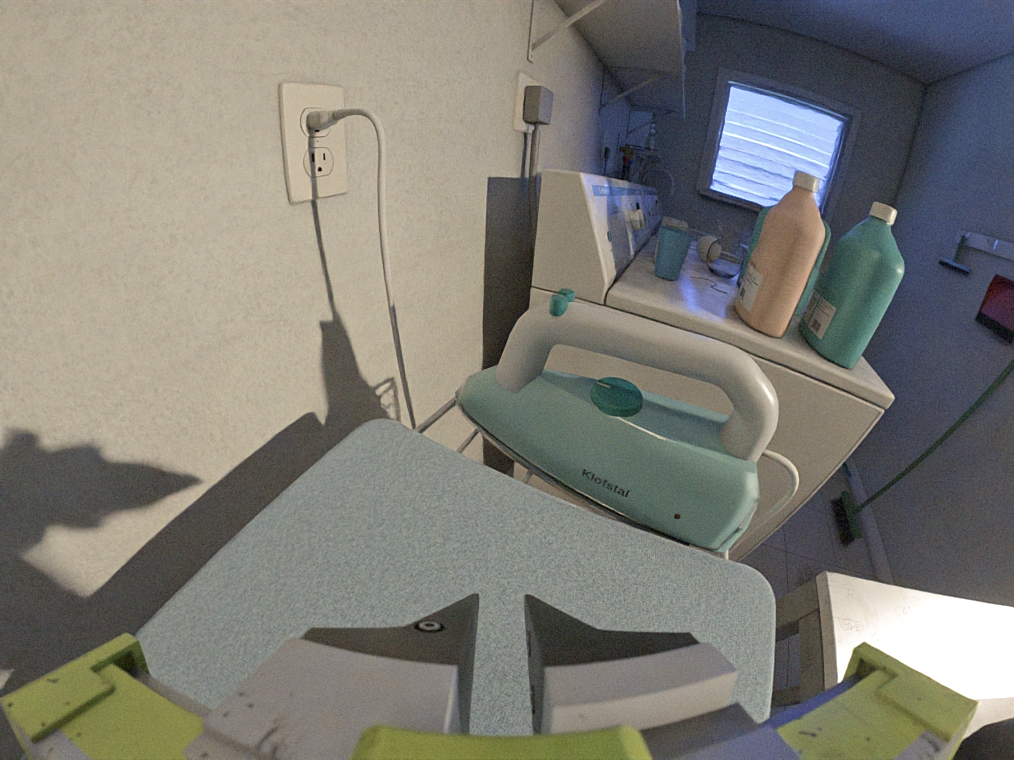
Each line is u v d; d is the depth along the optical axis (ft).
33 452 0.241
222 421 0.756
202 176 0.485
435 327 1.708
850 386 1.235
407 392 1.156
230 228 0.614
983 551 1.295
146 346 0.493
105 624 0.358
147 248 0.430
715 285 2.047
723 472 0.632
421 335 1.619
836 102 3.530
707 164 5.656
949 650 0.334
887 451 3.497
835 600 0.580
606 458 0.738
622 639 0.201
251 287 0.740
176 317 0.554
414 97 0.954
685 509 0.661
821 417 1.394
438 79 0.999
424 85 0.960
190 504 0.674
